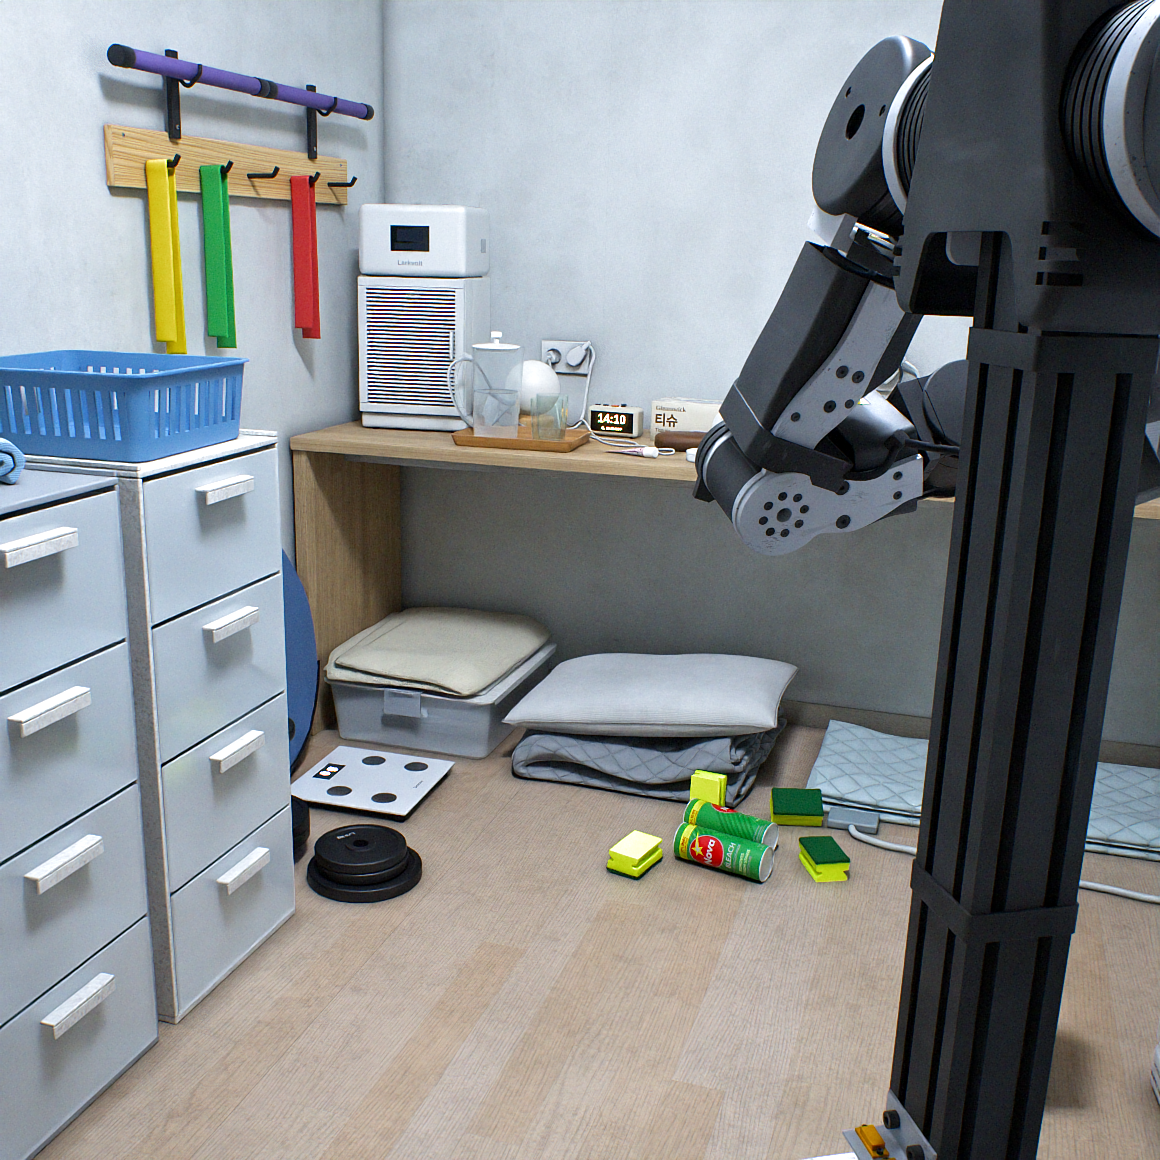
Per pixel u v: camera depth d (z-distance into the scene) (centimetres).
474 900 222.1
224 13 238.2
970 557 62.1
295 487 279.7
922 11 262.6
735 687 267.2
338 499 294.1
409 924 213.6
